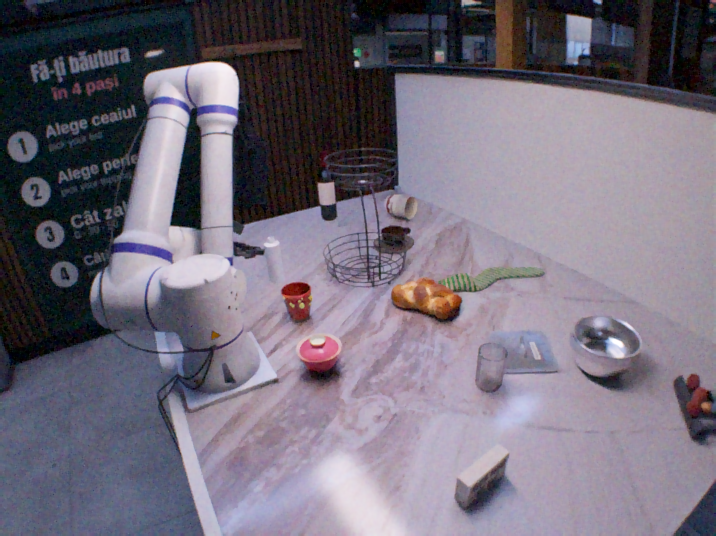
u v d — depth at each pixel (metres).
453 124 1.757
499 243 1.642
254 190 2.846
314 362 0.993
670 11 2.003
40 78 2.000
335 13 2.740
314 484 0.767
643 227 1.136
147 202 0.994
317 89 2.906
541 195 1.460
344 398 0.969
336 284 1.434
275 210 3.123
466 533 0.656
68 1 3.626
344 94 3.023
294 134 2.962
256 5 2.457
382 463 0.803
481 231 1.752
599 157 1.204
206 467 0.805
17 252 2.293
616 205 1.200
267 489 0.759
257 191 2.850
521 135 1.456
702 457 0.702
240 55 2.549
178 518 1.591
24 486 1.663
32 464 1.785
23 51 1.892
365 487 0.757
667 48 2.116
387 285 1.409
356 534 0.671
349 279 1.459
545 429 0.839
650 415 0.827
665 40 2.075
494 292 1.330
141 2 7.948
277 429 0.894
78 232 2.466
